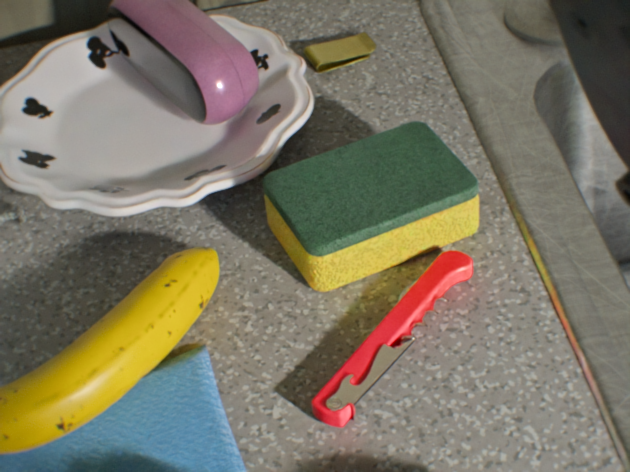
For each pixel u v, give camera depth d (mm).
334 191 651
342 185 654
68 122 754
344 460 567
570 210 672
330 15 830
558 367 597
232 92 710
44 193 685
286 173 665
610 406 572
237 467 564
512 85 756
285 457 571
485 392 589
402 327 609
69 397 566
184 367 610
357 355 597
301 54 800
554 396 584
